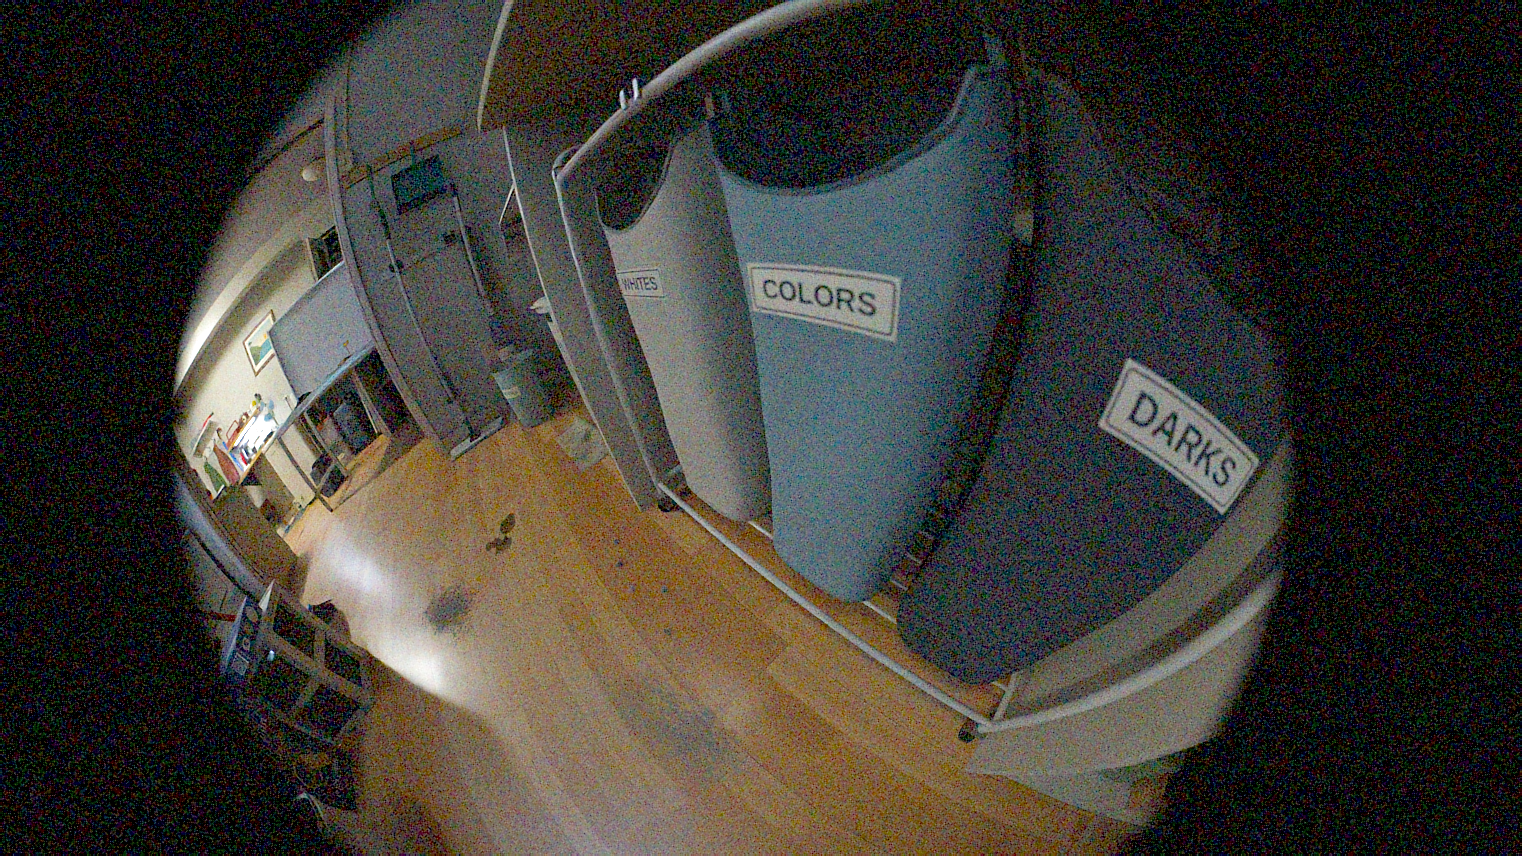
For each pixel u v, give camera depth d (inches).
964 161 3.46
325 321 33.52
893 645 18.02
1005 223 4.54
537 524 31.27
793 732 14.77
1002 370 16.69
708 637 20.83
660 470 30.48
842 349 8.41
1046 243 4.00
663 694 17.59
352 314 41.13
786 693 16.95
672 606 23.07
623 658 19.83
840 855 7.26
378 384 62.96
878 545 13.01
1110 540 4.04
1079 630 5.34
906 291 6.09
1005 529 7.26
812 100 13.57
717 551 26.67
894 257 5.73
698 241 11.14
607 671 18.99
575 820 9.41
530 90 6.65
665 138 14.44
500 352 45.62
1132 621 4.77
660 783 12.48
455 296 38.62
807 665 18.26
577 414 49.08
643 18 4.01
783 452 13.91
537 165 11.75
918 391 7.79
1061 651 9.34
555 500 33.96
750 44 7.06
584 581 25.38
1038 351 5.12
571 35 3.80
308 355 31.48
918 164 3.94
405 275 29.33
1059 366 4.43
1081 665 6.82
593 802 10.84
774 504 18.23
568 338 19.16
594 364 21.42
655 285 13.14
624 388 21.87
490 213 35.76
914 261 5.51
